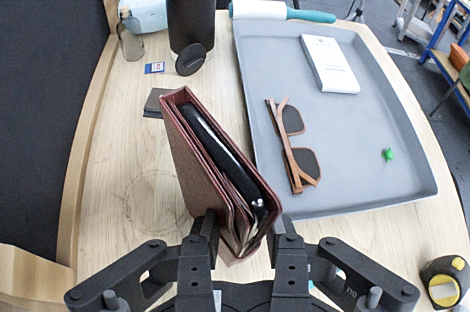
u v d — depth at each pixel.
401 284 0.074
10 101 0.170
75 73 0.302
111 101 0.358
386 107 0.380
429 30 1.793
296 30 0.450
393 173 0.318
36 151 0.216
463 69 1.058
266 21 0.437
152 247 0.113
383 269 0.086
